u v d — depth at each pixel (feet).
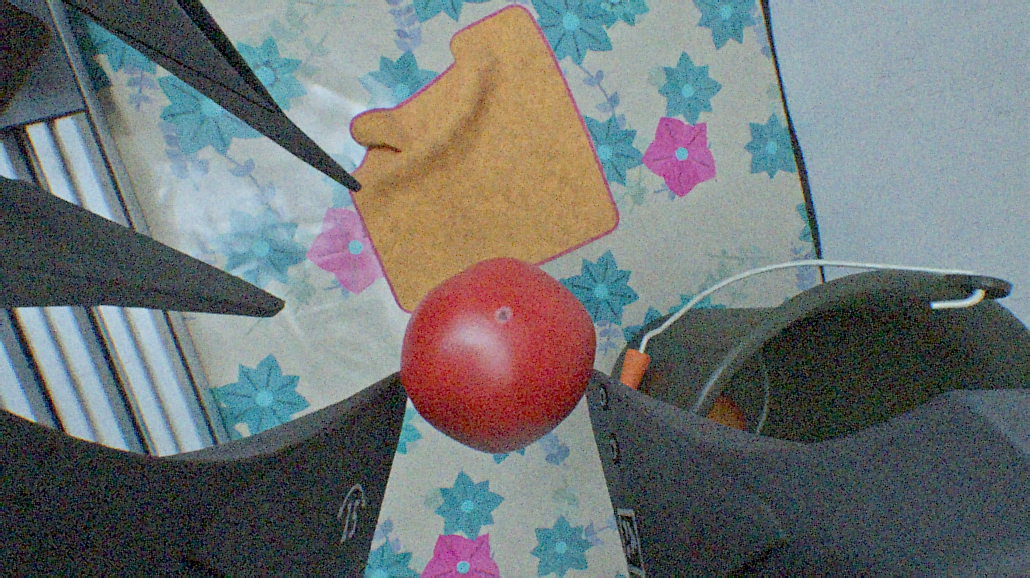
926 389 1.124
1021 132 1.015
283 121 0.308
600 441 0.415
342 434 0.283
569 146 1.501
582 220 1.524
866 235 1.480
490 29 1.437
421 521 1.519
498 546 1.565
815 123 1.535
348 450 0.294
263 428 1.423
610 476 0.386
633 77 1.526
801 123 1.589
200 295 0.327
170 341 1.277
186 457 0.189
